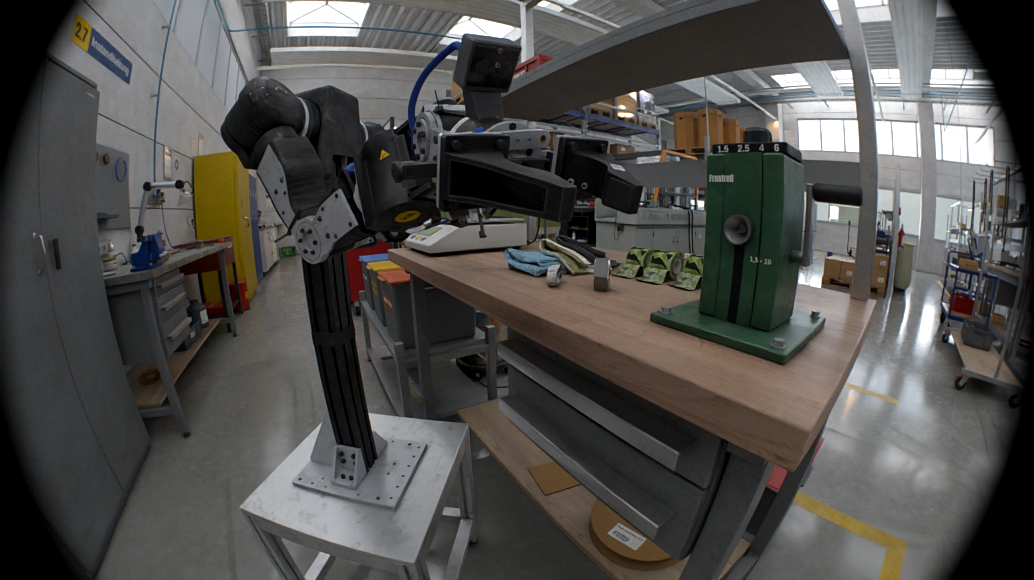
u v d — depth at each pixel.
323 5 6.784
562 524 0.863
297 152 0.398
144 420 1.330
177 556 0.662
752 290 0.354
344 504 0.599
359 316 3.448
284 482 0.631
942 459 0.789
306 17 6.687
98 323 0.877
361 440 0.677
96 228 0.882
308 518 0.546
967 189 4.670
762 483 0.288
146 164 1.939
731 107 11.496
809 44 0.436
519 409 0.601
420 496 0.645
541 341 0.473
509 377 0.664
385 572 0.853
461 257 1.015
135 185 1.778
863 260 0.484
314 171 0.417
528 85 0.946
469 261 0.938
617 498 0.388
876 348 2.123
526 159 0.238
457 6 5.475
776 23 0.410
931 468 0.783
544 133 0.244
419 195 0.324
